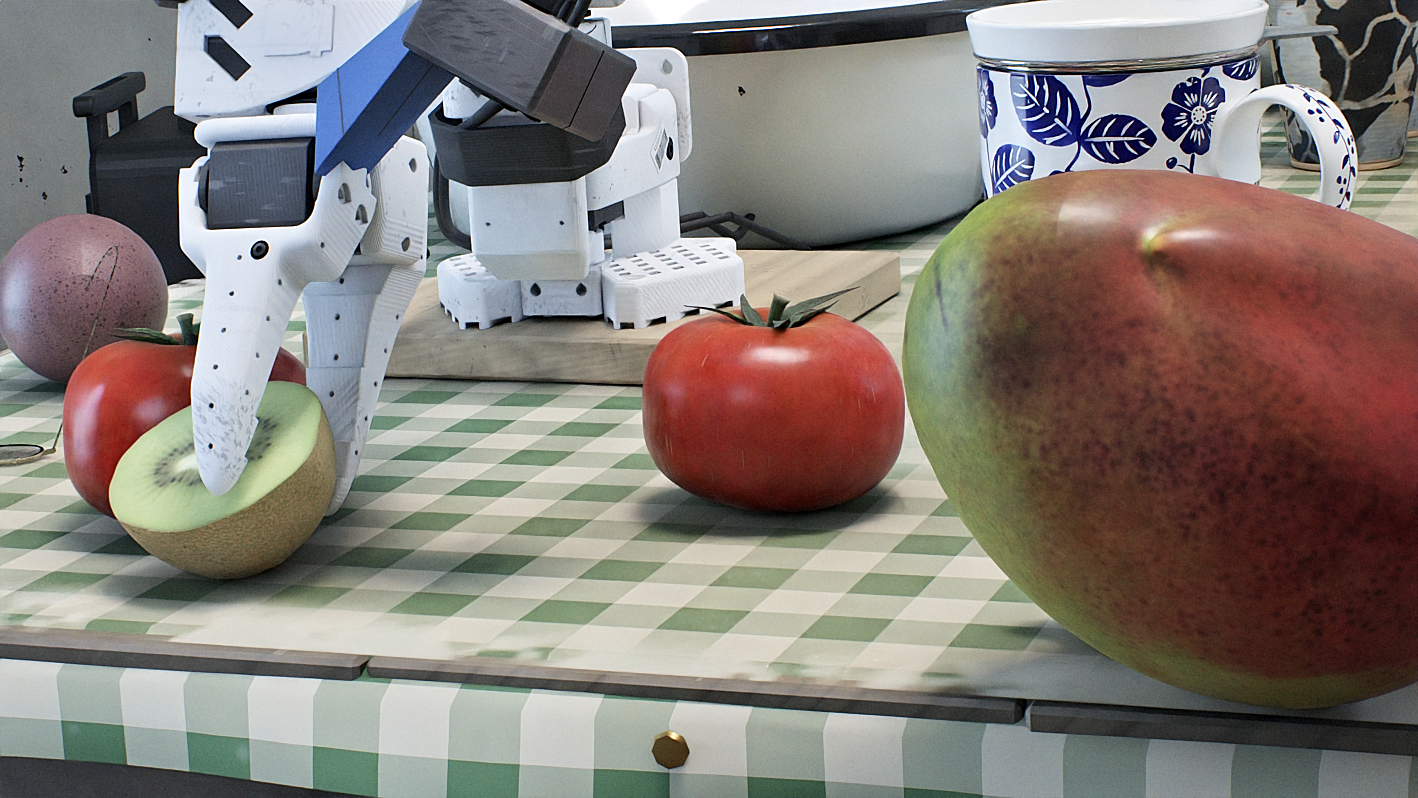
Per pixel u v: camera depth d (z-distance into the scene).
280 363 0.781
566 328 0.957
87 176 3.659
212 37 0.750
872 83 1.143
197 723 0.679
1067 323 0.548
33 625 0.709
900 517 0.758
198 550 0.714
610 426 0.882
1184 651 0.564
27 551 0.775
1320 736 0.585
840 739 0.620
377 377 0.764
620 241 0.995
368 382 0.759
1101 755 0.598
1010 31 0.828
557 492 0.805
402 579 0.727
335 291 0.764
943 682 0.622
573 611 0.691
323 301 0.763
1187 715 0.596
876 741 0.617
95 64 3.618
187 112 0.747
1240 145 0.831
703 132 1.135
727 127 1.135
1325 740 0.584
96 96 3.044
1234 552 0.543
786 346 0.745
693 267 0.966
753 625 0.671
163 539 0.714
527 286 0.969
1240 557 0.543
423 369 0.965
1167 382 0.542
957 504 0.584
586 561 0.734
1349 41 1.273
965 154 1.202
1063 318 0.549
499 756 0.647
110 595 0.728
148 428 0.757
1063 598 0.574
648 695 0.641
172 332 1.078
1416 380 0.544
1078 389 0.548
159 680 0.683
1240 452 0.538
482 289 0.961
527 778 0.645
